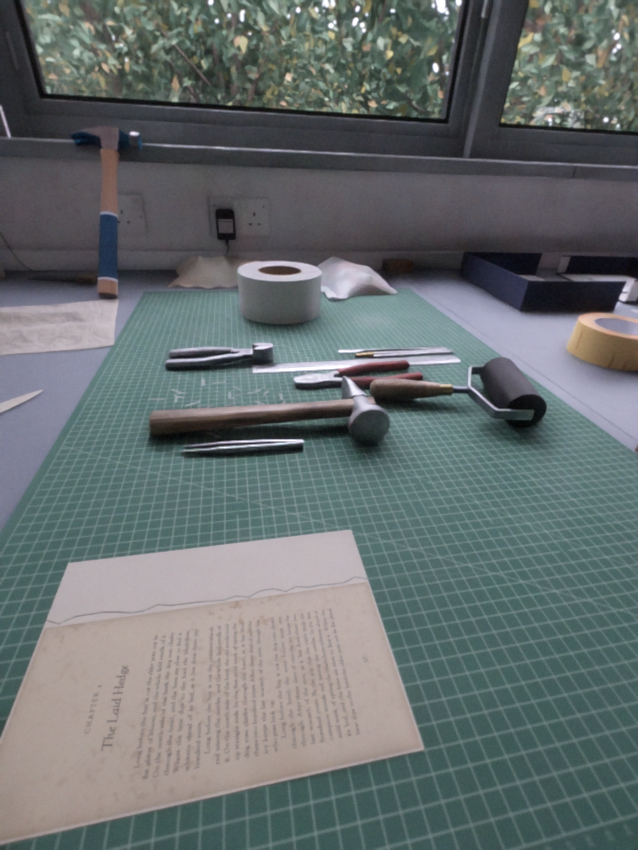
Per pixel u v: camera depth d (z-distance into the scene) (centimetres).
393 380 48.9
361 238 108.9
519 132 113.6
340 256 108.9
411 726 21.1
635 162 122.8
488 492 36.6
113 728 20.6
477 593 27.9
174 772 19.2
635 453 42.5
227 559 29.4
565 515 34.5
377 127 106.8
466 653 24.4
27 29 86.8
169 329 67.5
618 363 60.7
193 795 18.5
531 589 28.3
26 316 66.9
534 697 22.5
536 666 24.0
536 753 20.4
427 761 20.0
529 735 21.0
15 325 66.1
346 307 81.2
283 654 24.0
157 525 31.9
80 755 19.6
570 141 117.3
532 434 44.9
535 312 84.0
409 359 60.5
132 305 78.2
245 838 17.5
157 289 87.9
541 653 24.6
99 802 18.2
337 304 82.6
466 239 114.3
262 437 42.5
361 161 93.3
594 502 36.0
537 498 36.2
